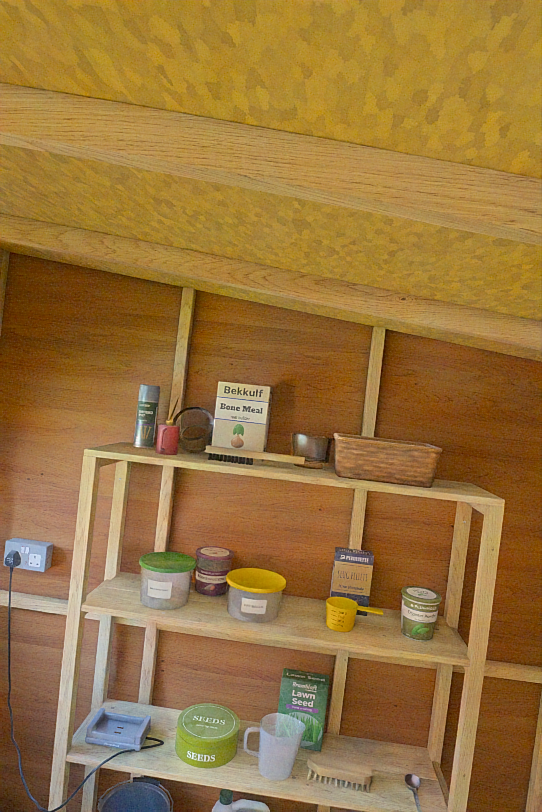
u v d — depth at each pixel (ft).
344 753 5.286
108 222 3.779
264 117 1.868
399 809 4.595
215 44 1.516
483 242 2.593
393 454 4.732
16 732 6.000
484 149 1.759
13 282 6.005
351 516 5.717
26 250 5.679
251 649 5.797
